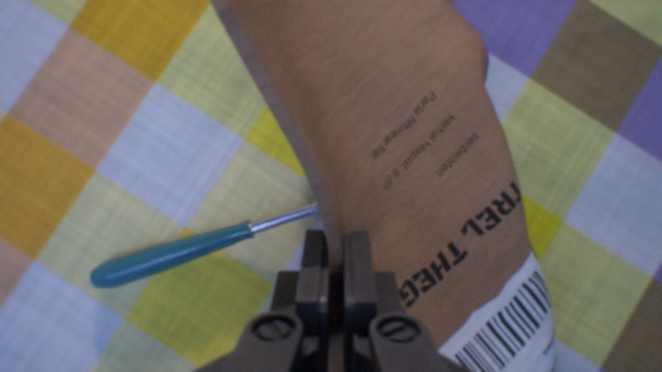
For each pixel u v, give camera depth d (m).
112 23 0.219
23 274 0.211
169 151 0.216
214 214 0.214
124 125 0.216
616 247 0.218
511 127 0.221
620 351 0.215
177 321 0.211
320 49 0.192
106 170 0.214
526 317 0.183
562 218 0.218
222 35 0.220
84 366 0.209
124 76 0.217
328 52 0.194
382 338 0.101
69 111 0.216
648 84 0.224
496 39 0.223
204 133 0.217
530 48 0.223
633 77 0.224
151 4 0.220
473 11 0.224
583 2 0.225
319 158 0.149
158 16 0.220
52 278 0.211
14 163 0.214
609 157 0.221
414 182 0.192
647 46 0.225
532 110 0.221
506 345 0.180
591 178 0.220
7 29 0.217
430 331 0.179
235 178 0.216
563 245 0.218
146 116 0.216
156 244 0.213
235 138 0.217
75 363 0.209
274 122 0.218
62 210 0.213
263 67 0.114
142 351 0.210
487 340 0.179
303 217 0.204
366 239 0.138
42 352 0.209
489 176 0.187
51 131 0.215
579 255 0.218
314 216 0.216
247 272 0.213
